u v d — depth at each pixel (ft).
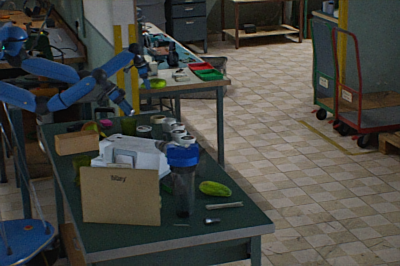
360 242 15.544
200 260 10.406
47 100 12.487
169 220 10.441
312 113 23.935
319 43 24.803
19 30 13.476
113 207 10.329
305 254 15.102
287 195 17.875
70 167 12.471
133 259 9.966
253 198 17.756
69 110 22.290
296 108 24.492
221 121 17.916
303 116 23.664
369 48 23.349
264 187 18.364
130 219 10.336
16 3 31.814
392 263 14.704
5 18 23.822
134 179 10.143
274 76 28.452
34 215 17.208
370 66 23.536
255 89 26.800
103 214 10.390
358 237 15.756
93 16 17.192
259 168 19.562
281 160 20.070
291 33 35.734
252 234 10.214
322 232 16.003
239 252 10.550
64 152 12.997
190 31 31.833
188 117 23.879
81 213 10.746
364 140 20.713
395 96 23.256
